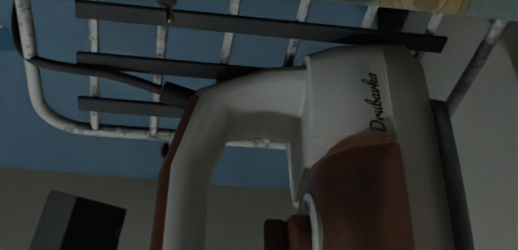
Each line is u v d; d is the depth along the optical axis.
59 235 0.132
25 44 0.426
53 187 1.107
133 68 0.442
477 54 0.448
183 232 0.371
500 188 0.631
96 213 0.138
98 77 0.453
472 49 0.708
